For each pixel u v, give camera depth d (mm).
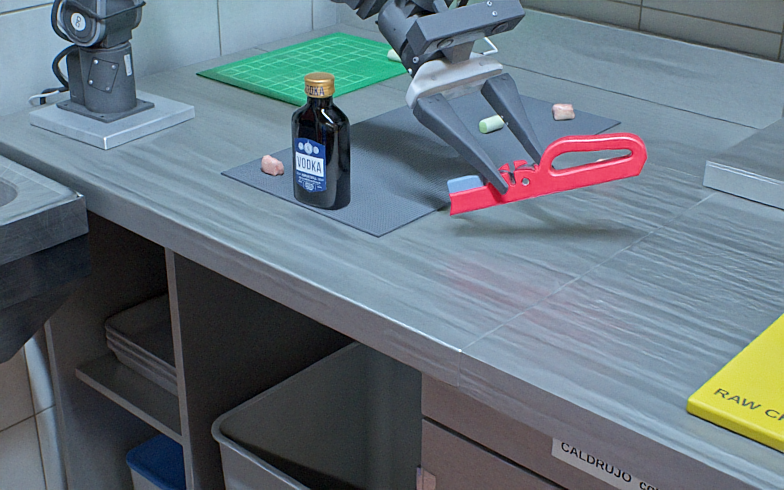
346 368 1552
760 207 1203
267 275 1084
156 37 1634
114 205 1235
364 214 1173
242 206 1196
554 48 1593
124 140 1357
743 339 955
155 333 1677
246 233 1136
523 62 1638
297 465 1529
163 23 1636
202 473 1463
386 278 1050
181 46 1673
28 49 1483
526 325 973
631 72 1521
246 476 1357
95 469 1739
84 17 1329
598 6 1546
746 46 1419
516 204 1206
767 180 1196
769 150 1267
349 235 1133
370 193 1223
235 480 1379
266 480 1328
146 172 1279
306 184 1178
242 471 1360
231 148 1349
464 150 1094
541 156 1108
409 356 980
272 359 1499
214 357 1413
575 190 1241
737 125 1435
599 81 1560
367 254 1095
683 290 1033
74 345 1634
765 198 1205
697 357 928
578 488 956
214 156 1325
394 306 1002
